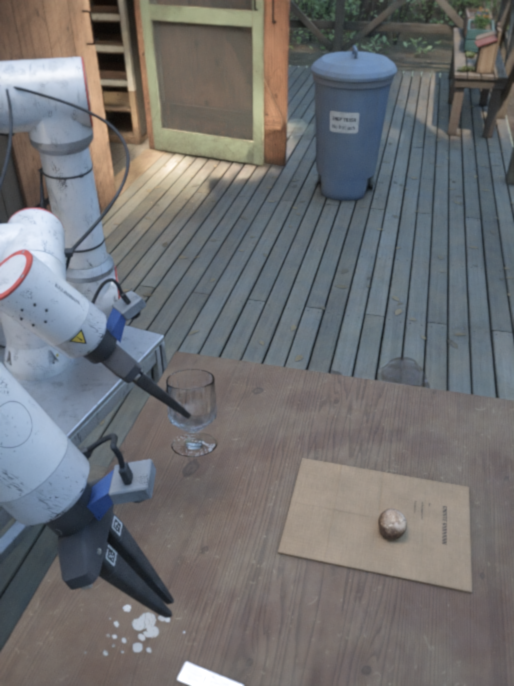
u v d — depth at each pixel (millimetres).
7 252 832
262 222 3778
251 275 3270
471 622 914
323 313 3033
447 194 4092
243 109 4377
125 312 879
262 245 3538
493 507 1082
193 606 938
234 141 4467
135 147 4864
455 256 3417
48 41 3102
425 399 1308
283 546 1017
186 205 3986
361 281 3213
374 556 1000
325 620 919
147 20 4241
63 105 1083
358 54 3714
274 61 4104
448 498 1093
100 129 3736
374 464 1163
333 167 3902
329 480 1128
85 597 951
